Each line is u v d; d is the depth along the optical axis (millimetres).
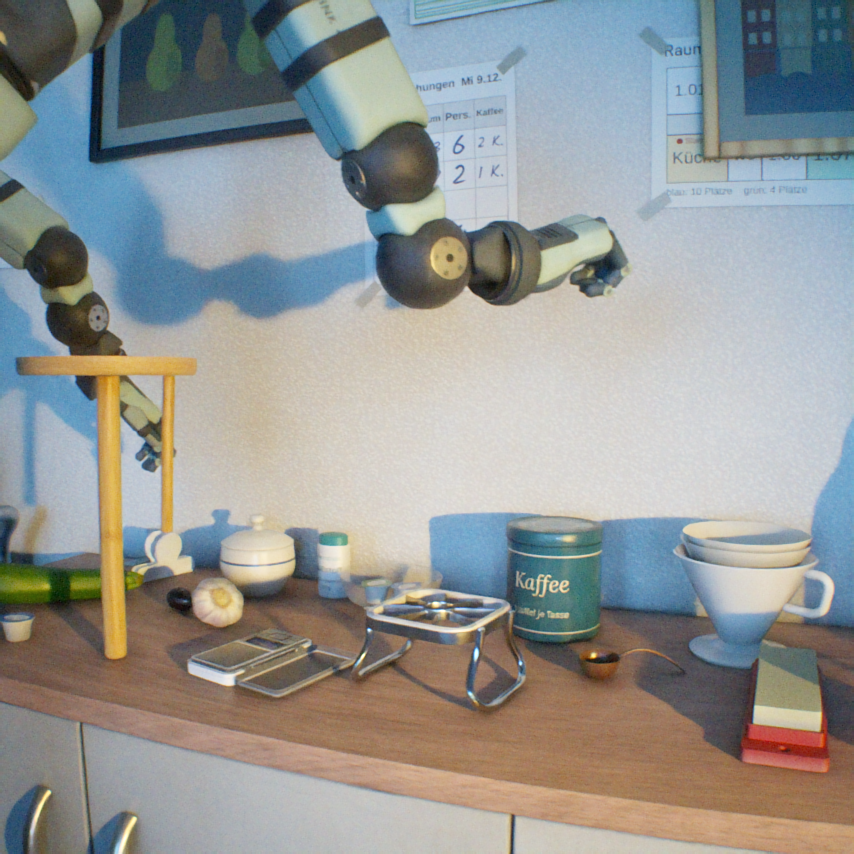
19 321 1282
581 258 620
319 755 585
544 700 679
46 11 397
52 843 701
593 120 950
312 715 645
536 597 829
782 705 571
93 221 1218
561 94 962
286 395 1113
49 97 1241
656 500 949
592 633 841
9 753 712
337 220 1073
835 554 881
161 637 832
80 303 855
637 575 961
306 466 1107
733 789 516
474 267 565
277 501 1126
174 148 1143
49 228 832
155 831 655
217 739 617
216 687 699
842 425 873
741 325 906
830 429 877
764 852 486
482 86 994
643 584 959
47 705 680
